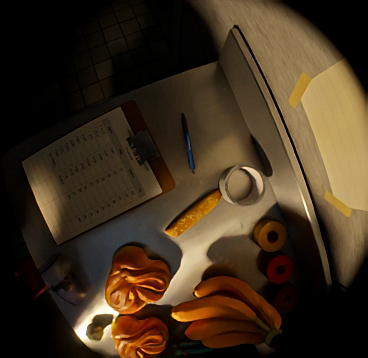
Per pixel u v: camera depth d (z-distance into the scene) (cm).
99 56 125.0
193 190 39.6
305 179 32.0
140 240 38.5
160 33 128.9
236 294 34.4
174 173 39.4
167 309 38.5
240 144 40.6
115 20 126.5
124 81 126.0
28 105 120.0
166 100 39.6
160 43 128.7
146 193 38.3
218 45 41.9
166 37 129.1
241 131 40.7
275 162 35.5
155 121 39.3
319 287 33.8
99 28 125.4
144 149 37.5
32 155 36.6
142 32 127.8
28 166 36.4
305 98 24.3
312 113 24.2
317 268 33.0
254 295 31.4
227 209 40.1
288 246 41.0
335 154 23.0
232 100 40.7
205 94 40.3
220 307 31.0
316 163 27.8
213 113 40.3
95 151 37.7
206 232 39.6
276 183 38.2
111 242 38.0
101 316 37.3
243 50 30.8
